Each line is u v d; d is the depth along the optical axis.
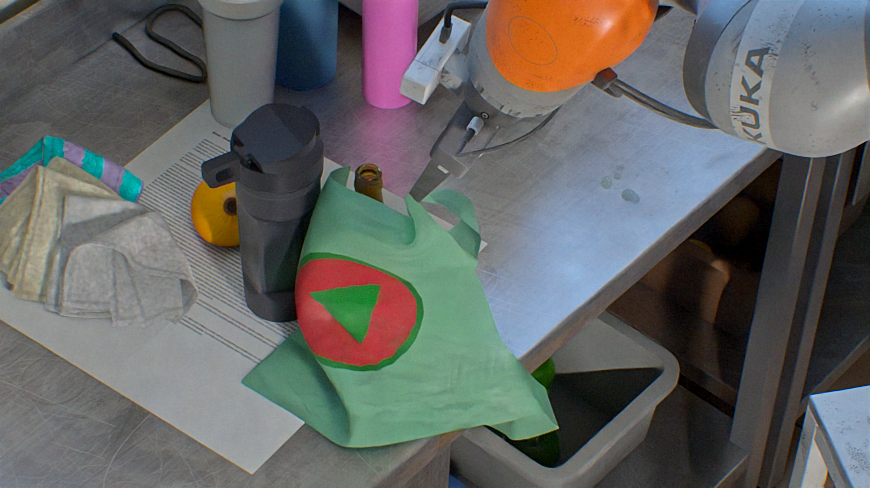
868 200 3.462
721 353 3.221
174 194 2.399
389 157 2.453
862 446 2.283
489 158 2.456
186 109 2.500
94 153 2.387
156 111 2.496
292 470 2.131
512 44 1.787
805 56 1.637
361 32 2.606
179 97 2.514
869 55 1.624
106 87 2.523
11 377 2.205
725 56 1.667
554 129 2.494
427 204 2.401
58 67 2.532
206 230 2.303
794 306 2.911
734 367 3.202
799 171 2.713
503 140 2.478
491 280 2.321
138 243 2.298
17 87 2.493
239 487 2.114
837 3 1.647
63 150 2.382
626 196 2.419
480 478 3.007
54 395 2.190
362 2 2.436
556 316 2.287
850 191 3.256
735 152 2.475
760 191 3.409
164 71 2.540
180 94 2.518
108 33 2.573
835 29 1.633
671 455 3.080
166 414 2.175
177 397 2.191
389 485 2.145
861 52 1.626
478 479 3.013
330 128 2.484
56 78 2.532
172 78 2.538
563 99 1.852
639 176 2.442
